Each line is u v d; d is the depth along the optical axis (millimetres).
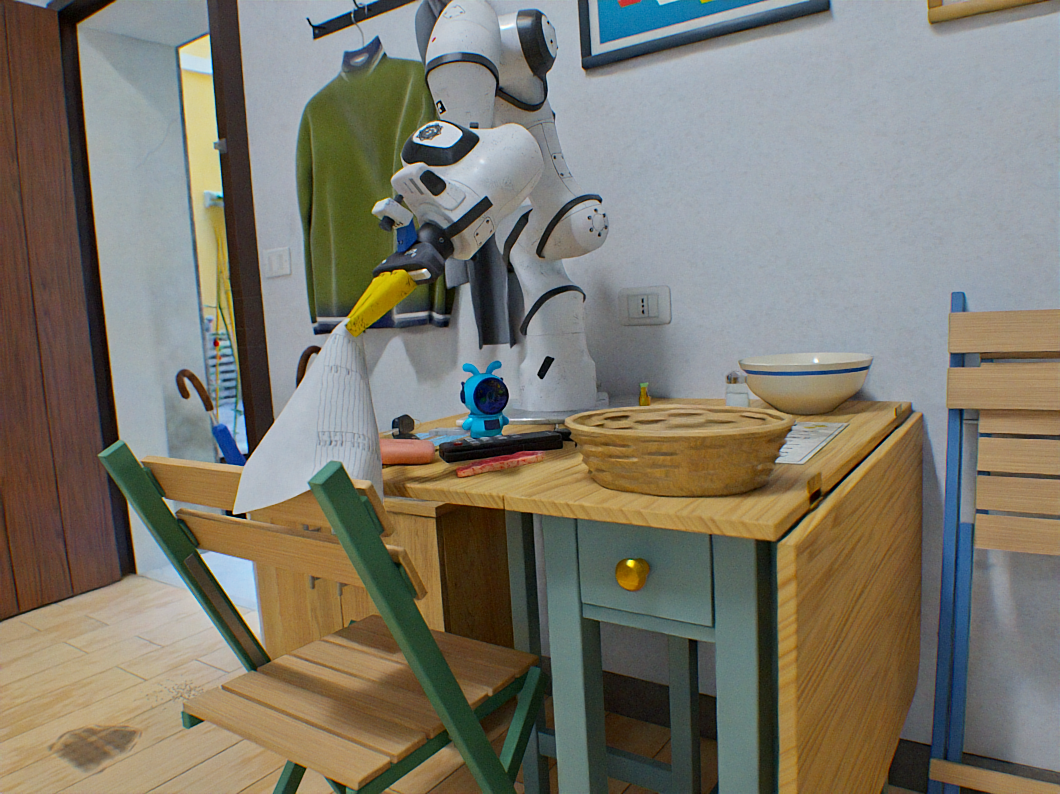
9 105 2535
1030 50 1160
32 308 2619
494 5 1711
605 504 781
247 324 2268
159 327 3053
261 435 2315
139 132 2963
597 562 828
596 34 1571
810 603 717
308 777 1582
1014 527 1142
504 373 1830
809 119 1366
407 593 808
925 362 1311
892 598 1098
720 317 1511
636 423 957
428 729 911
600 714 893
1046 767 1274
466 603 1635
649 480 796
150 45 2986
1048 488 1125
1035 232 1192
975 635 1317
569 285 1427
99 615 2567
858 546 891
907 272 1308
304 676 1068
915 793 1394
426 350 1961
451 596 1594
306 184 2010
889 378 1348
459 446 1055
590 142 1622
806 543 700
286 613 1883
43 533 2656
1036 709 1274
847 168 1341
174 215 3096
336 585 1757
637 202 1579
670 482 785
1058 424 1130
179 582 2860
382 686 1039
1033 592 1257
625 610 816
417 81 1771
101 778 1602
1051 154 1164
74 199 2734
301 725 933
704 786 1473
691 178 1507
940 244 1273
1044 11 1141
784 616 685
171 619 2503
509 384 1826
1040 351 1146
